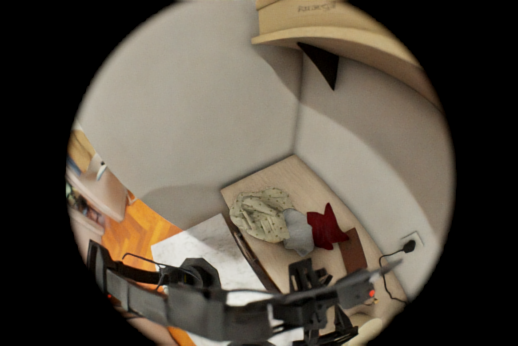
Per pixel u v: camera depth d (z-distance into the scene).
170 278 0.225
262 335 0.054
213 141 0.378
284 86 0.354
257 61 0.250
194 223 0.620
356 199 0.390
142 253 0.951
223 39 0.160
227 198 0.499
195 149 0.359
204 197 0.530
